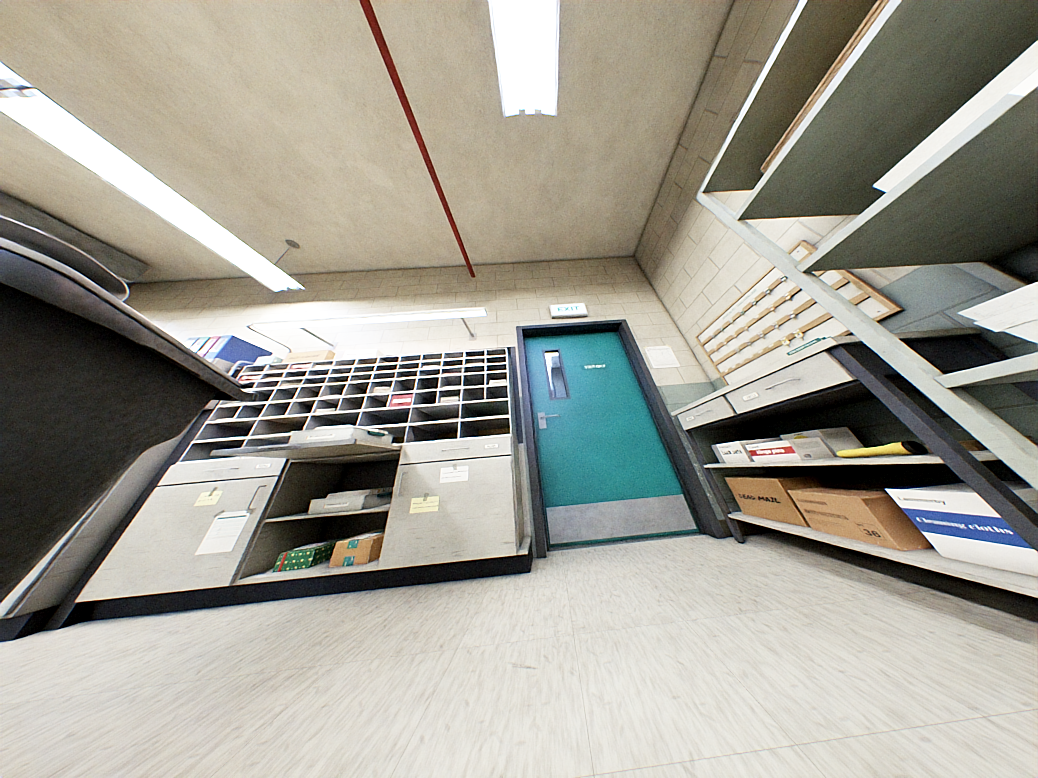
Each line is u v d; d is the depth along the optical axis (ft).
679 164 5.683
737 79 4.042
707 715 1.264
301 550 3.464
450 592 2.904
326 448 3.300
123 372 1.844
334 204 6.221
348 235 7.013
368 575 3.256
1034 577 1.509
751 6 3.676
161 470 3.889
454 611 2.479
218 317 6.952
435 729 1.320
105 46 3.824
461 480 3.738
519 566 3.301
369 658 1.913
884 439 2.879
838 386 2.177
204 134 4.834
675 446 4.780
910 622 1.770
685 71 4.600
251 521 3.449
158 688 1.802
